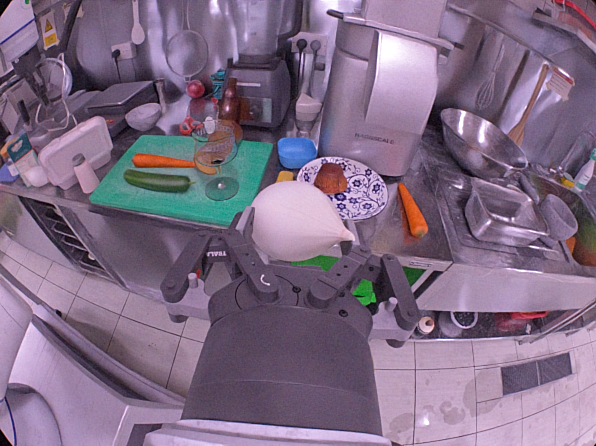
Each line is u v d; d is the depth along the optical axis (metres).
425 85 0.368
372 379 0.081
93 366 0.710
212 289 0.861
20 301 0.195
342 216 0.557
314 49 0.754
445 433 0.874
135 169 0.604
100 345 1.002
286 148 0.701
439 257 0.524
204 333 1.162
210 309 0.115
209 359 0.077
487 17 0.562
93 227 0.725
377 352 1.175
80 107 0.750
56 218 0.836
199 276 0.145
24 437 0.118
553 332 1.005
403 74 0.367
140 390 0.755
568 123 0.731
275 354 0.071
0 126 0.709
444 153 0.835
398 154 0.609
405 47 0.360
